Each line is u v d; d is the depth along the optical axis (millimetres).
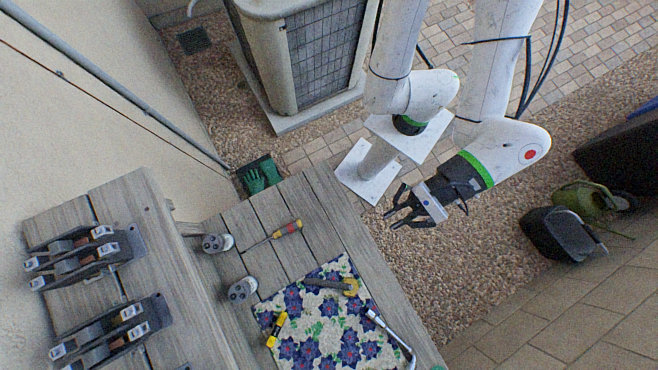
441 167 488
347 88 1691
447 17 2058
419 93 665
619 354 923
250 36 1008
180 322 281
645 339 925
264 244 688
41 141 395
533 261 1611
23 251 295
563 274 1485
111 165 527
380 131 894
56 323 272
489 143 440
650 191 1503
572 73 2017
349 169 1653
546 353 1079
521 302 1445
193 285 291
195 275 303
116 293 283
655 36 2186
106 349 226
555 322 1197
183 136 1048
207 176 1129
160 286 288
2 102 368
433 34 2003
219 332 290
